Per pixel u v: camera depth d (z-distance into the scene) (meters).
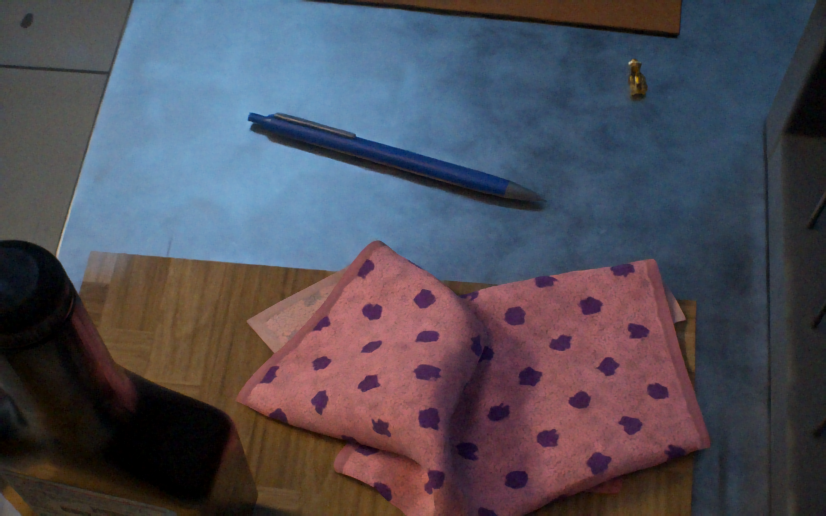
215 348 0.584
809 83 0.575
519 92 0.660
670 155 0.642
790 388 0.547
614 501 0.551
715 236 0.620
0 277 0.348
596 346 0.583
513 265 0.610
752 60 0.672
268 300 0.596
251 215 0.622
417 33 0.678
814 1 0.693
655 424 0.558
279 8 0.685
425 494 0.543
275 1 0.687
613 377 0.572
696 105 0.657
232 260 0.610
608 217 0.624
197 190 0.629
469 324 0.564
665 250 0.615
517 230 0.620
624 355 0.581
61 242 0.614
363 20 0.682
